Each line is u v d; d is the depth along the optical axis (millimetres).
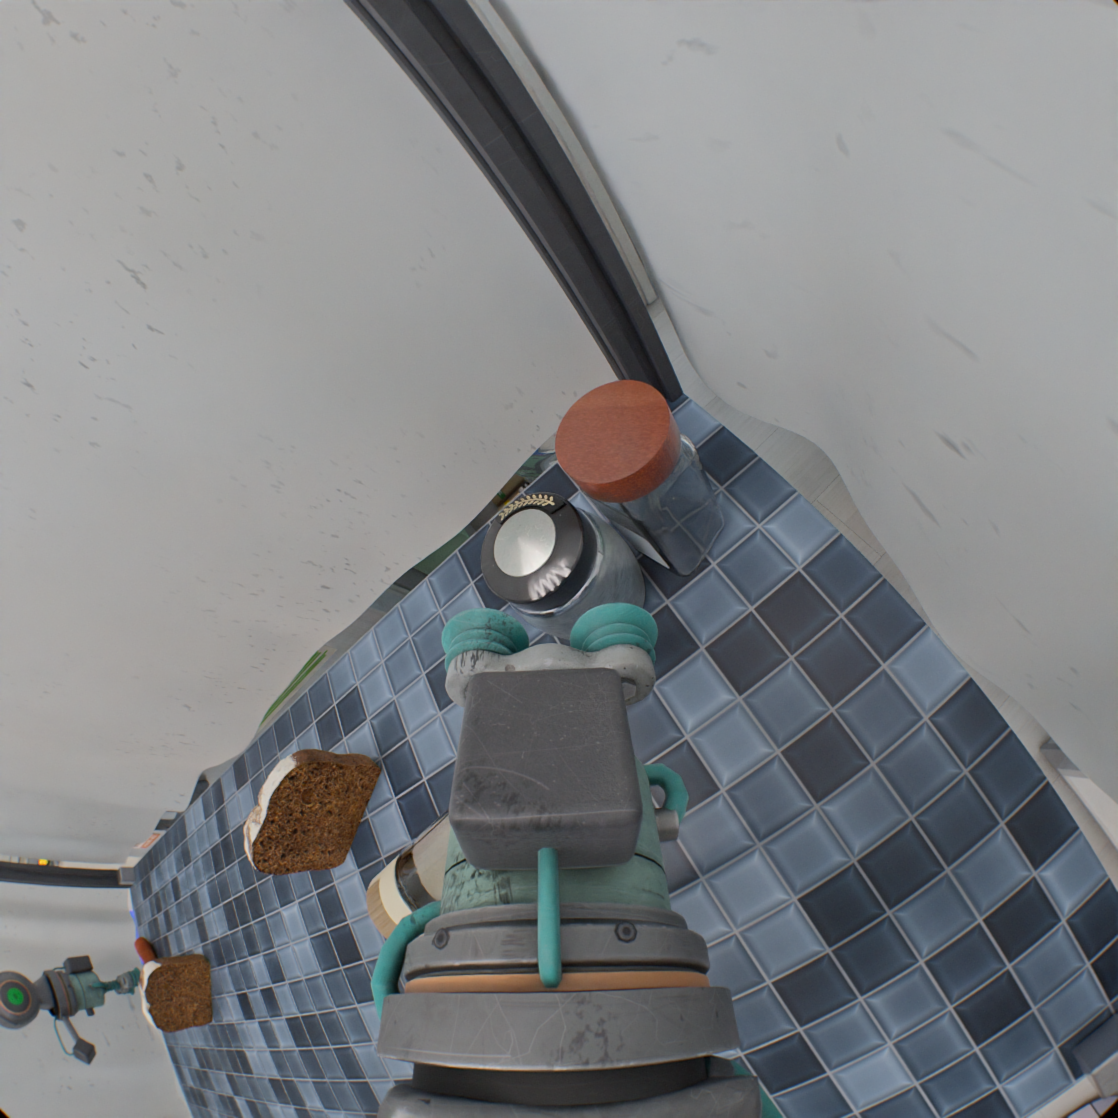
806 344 184
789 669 221
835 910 164
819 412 221
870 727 191
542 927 57
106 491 201
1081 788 392
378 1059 226
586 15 93
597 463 181
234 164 137
